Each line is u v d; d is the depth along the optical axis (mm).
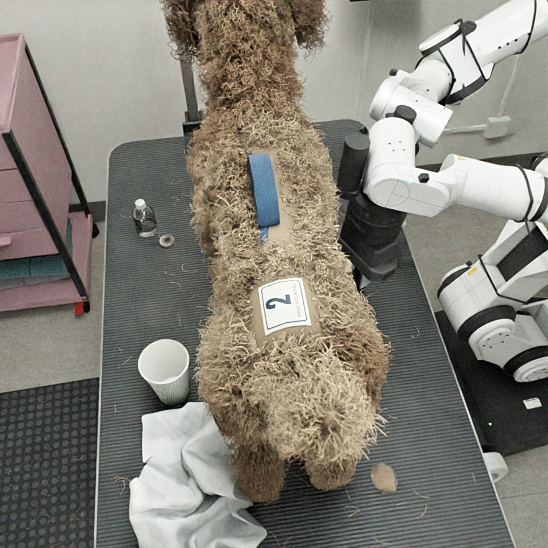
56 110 1974
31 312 2157
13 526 1715
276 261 641
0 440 1867
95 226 2322
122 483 950
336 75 2014
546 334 1758
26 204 1701
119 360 1080
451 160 830
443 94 1084
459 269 1468
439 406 1017
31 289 2112
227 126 761
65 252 1877
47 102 1877
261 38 751
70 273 1960
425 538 894
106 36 1794
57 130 1964
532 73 2119
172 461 960
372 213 857
